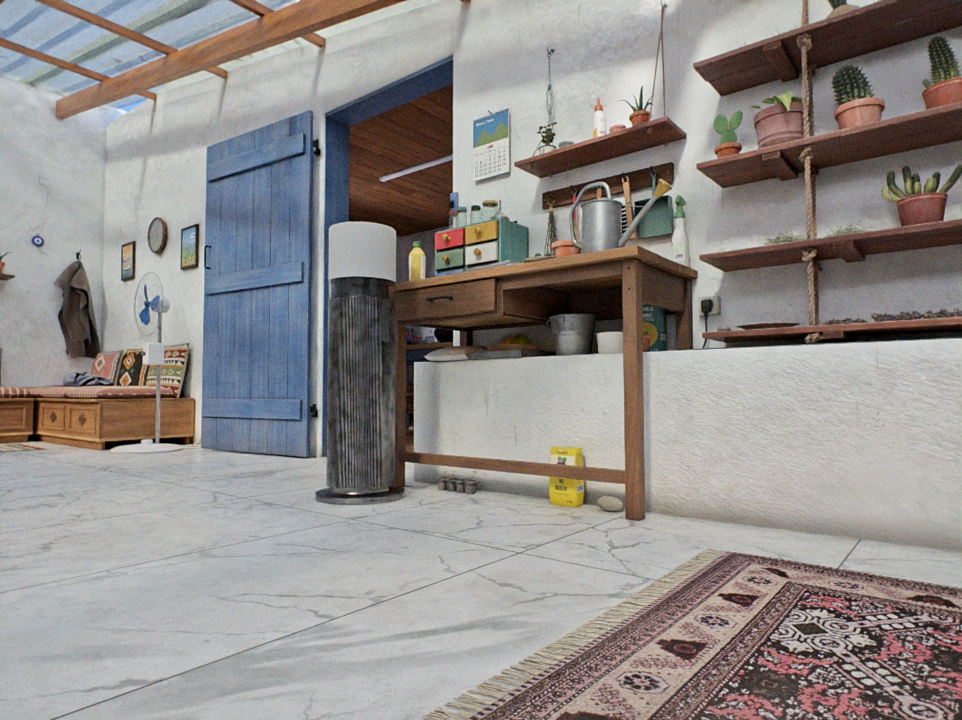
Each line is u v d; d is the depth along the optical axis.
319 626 0.992
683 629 0.956
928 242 1.693
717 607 1.053
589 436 2.065
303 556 1.412
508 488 2.268
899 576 1.252
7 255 5.028
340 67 3.501
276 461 3.322
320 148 3.591
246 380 3.737
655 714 0.706
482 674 0.823
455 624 0.999
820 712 0.709
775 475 1.700
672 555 1.414
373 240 2.141
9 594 1.152
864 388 1.577
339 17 2.898
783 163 1.839
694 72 2.213
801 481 1.659
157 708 0.736
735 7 2.129
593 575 1.263
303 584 1.208
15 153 5.094
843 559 1.378
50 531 1.670
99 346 5.463
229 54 3.499
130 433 4.060
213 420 3.900
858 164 1.880
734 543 1.524
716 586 1.166
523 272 2.049
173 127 4.790
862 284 1.862
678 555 1.414
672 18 2.272
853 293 1.876
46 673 0.829
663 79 2.249
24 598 1.129
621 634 0.938
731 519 1.769
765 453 1.718
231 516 1.865
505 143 2.707
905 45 1.817
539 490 2.182
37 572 1.291
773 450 1.705
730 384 1.784
